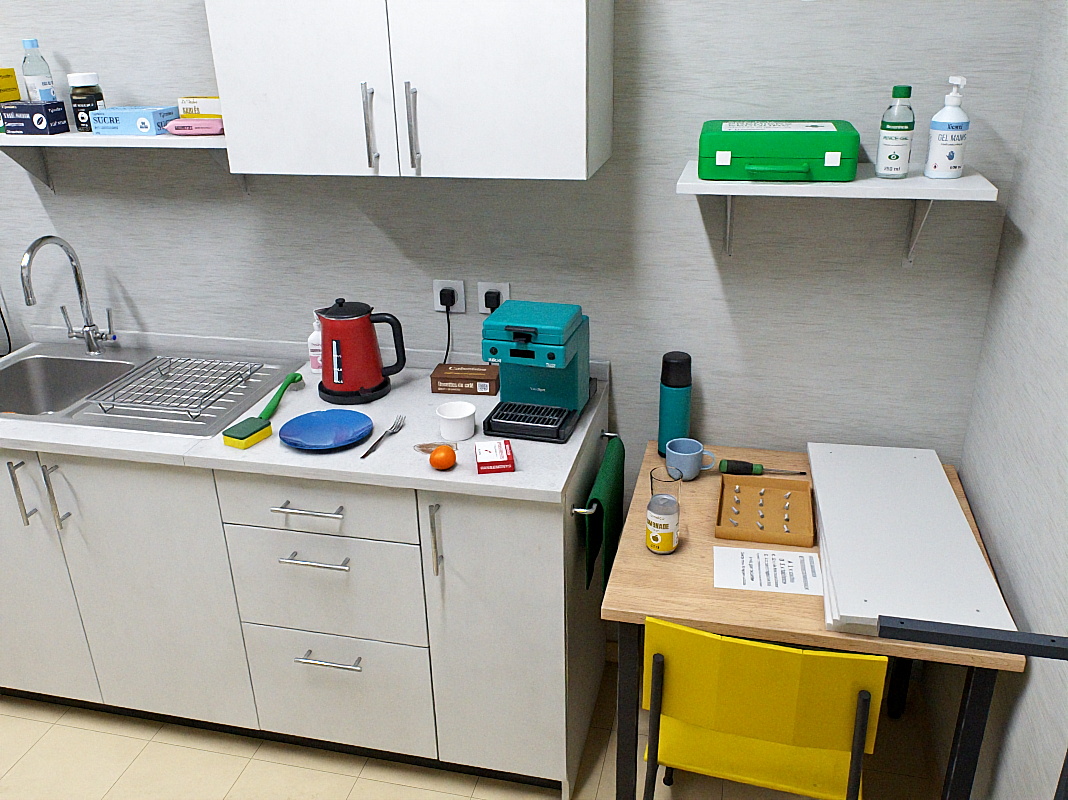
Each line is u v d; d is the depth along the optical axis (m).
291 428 2.131
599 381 2.376
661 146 2.138
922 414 2.243
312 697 2.291
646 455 2.343
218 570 2.197
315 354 2.451
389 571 2.075
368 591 2.113
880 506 1.991
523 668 2.095
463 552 2.006
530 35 1.792
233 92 1.982
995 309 2.044
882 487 2.066
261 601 2.204
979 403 2.122
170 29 2.305
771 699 1.596
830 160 1.830
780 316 2.229
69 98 2.447
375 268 2.433
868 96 1.995
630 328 2.332
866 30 1.946
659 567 1.888
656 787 2.314
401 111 1.912
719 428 2.382
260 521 2.106
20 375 2.629
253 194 2.431
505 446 1.986
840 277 2.160
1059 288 1.626
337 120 1.952
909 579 1.745
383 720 2.265
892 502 2.005
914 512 1.966
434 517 1.939
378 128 1.938
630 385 2.393
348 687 2.248
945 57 1.931
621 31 2.060
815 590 1.801
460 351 2.470
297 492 2.048
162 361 2.598
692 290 2.255
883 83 1.978
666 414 2.272
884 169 1.862
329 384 2.285
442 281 2.392
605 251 2.268
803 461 2.292
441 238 2.356
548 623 2.028
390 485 1.951
